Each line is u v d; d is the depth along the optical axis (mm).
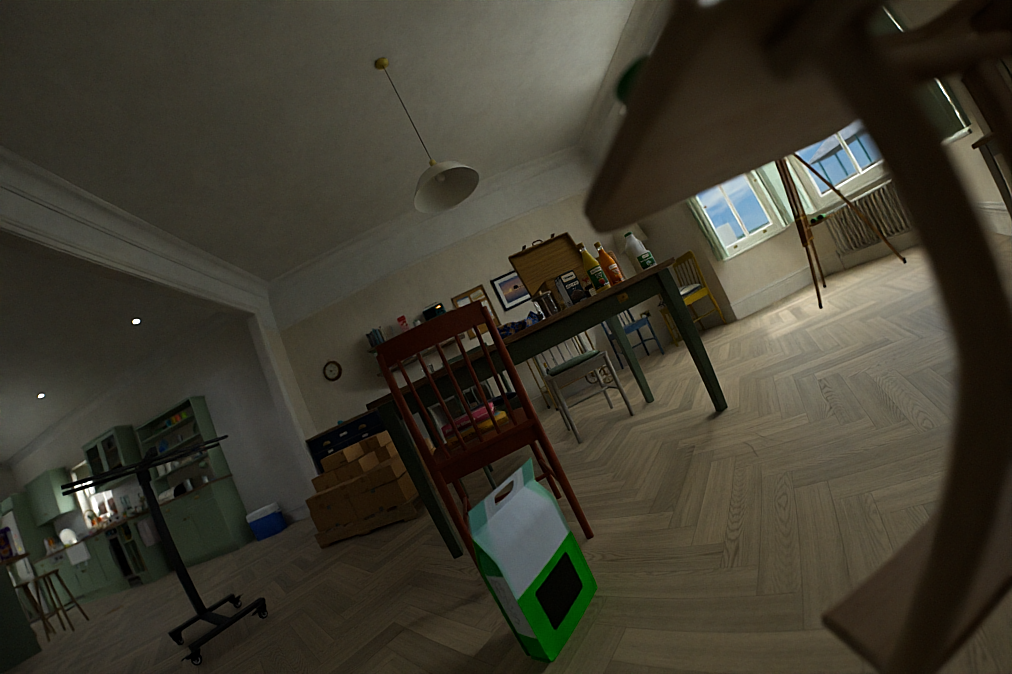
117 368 3619
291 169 2577
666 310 3566
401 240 4281
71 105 1085
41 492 3348
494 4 1929
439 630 888
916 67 88
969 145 932
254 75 1660
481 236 4312
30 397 2786
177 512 3367
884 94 85
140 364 3868
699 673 431
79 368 3058
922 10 749
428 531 1798
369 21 1707
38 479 3368
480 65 2448
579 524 1180
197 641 1048
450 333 1093
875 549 422
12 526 2936
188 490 3615
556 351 4172
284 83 1827
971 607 118
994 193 889
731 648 443
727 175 337
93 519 3785
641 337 4049
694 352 1476
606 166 237
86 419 3847
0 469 3392
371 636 964
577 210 4391
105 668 1047
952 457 98
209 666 975
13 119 894
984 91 90
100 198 1674
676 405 1878
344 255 4210
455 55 2254
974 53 85
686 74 127
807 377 1230
